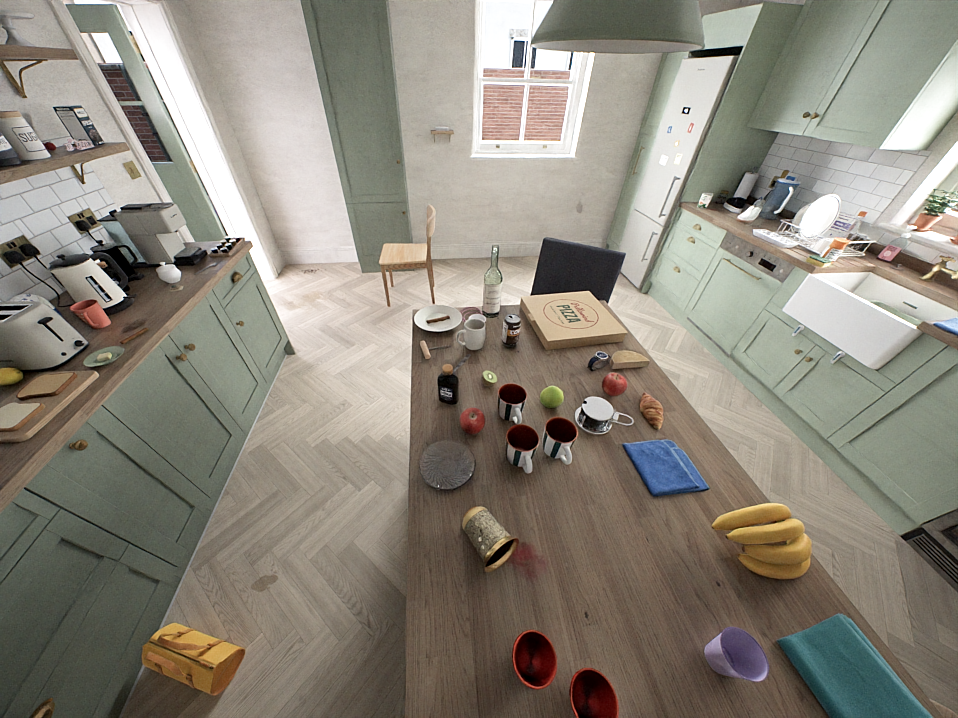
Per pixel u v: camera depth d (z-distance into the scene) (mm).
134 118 4891
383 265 2825
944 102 1593
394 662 1221
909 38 1573
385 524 1603
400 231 3335
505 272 3710
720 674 549
